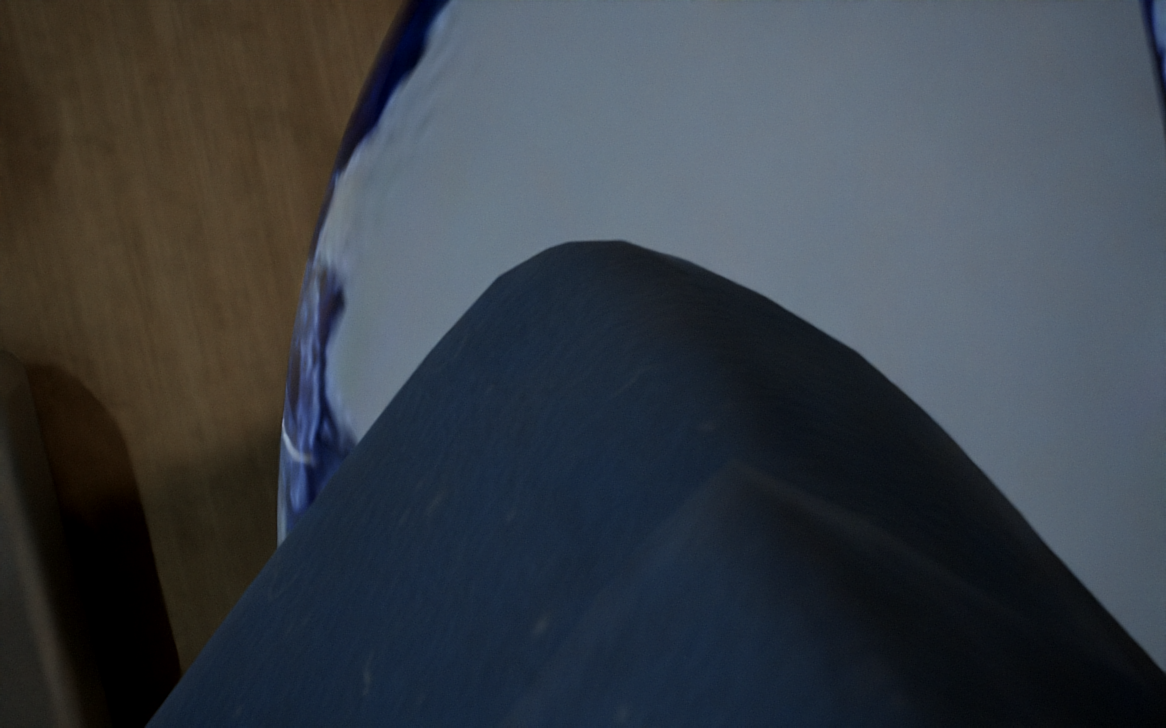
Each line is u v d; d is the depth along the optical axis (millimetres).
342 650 61
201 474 497
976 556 52
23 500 479
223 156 472
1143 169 106
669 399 57
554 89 119
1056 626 50
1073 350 104
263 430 492
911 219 108
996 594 50
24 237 482
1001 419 104
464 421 64
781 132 111
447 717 55
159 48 466
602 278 65
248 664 66
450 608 58
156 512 501
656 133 115
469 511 60
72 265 483
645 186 114
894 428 58
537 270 67
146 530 502
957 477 57
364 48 462
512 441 61
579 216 116
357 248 131
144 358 489
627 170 115
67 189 478
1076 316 105
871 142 109
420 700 57
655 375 58
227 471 496
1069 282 105
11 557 481
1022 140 107
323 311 135
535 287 66
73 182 477
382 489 65
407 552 62
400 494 64
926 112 109
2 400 473
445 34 128
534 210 118
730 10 114
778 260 110
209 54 466
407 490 64
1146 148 106
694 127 113
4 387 474
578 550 55
